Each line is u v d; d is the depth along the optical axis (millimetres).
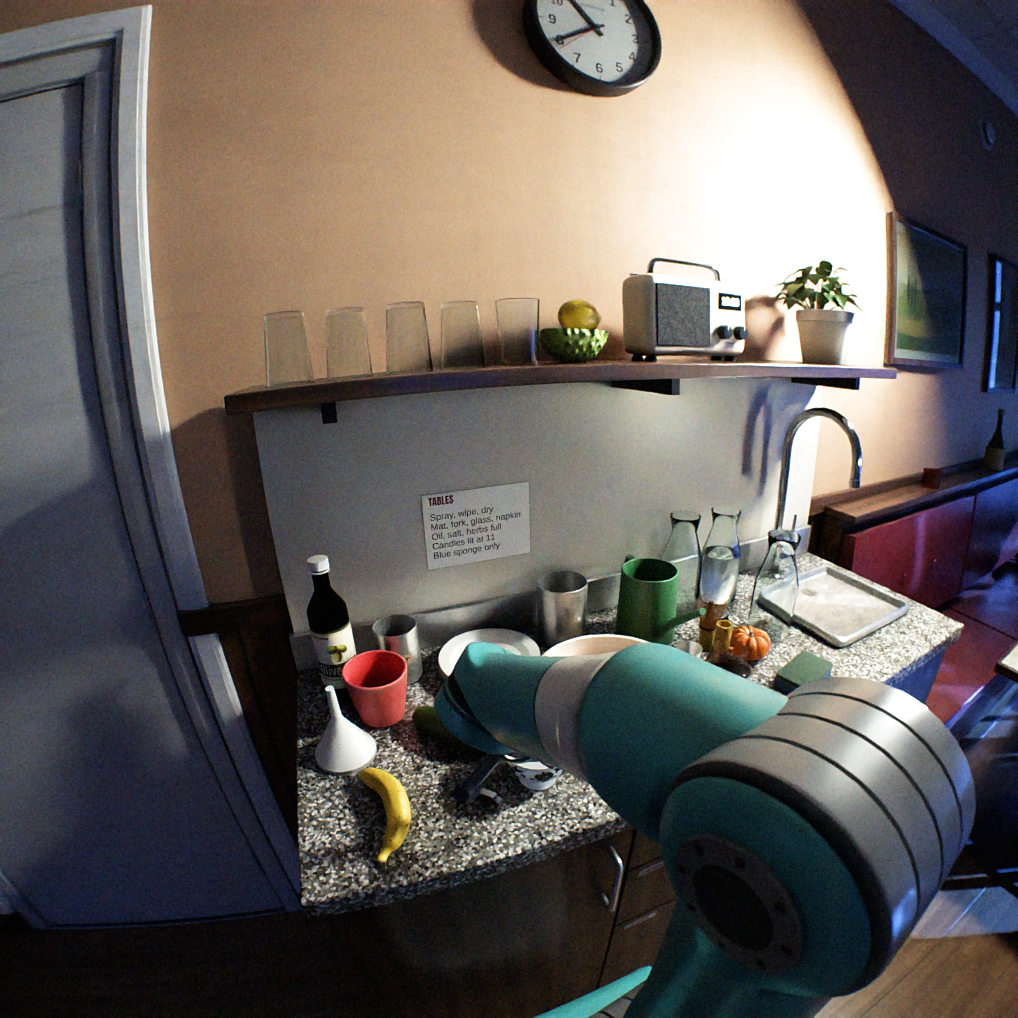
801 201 1033
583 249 905
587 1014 356
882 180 1106
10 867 852
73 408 705
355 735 689
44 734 819
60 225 612
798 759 113
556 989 765
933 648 804
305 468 830
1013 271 1477
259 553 874
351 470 857
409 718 788
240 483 830
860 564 1266
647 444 1033
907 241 1179
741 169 958
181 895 1040
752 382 1083
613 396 976
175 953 961
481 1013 715
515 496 967
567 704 211
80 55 515
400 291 827
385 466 874
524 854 540
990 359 1508
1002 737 1391
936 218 1230
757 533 1222
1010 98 1229
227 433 800
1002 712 1514
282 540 850
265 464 806
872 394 1299
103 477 754
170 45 568
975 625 1485
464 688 335
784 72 917
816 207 1053
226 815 1014
